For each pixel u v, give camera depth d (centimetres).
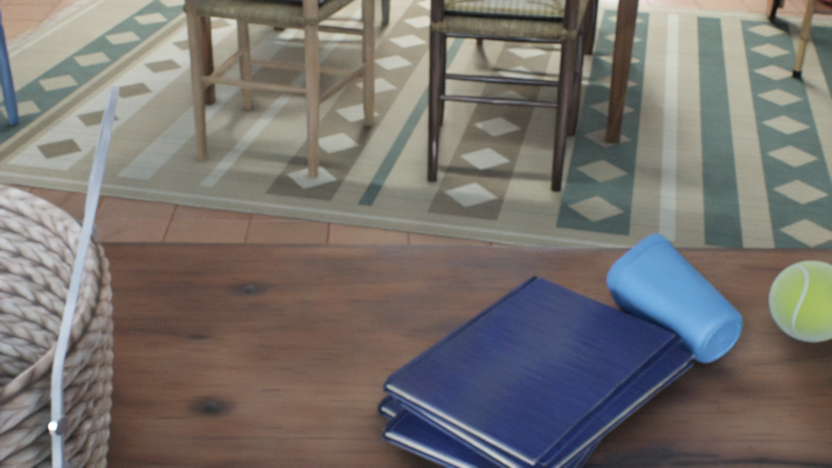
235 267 96.2
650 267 85.9
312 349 85.2
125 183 284.2
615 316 82.9
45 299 72.1
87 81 349.6
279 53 376.0
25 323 73.7
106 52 374.5
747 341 87.2
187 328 87.7
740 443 75.8
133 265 96.4
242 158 299.0
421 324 88.5
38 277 71.8
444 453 71.4
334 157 300.4
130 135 311.9
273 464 73.3
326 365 83.4
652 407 79.3
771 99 343.7
